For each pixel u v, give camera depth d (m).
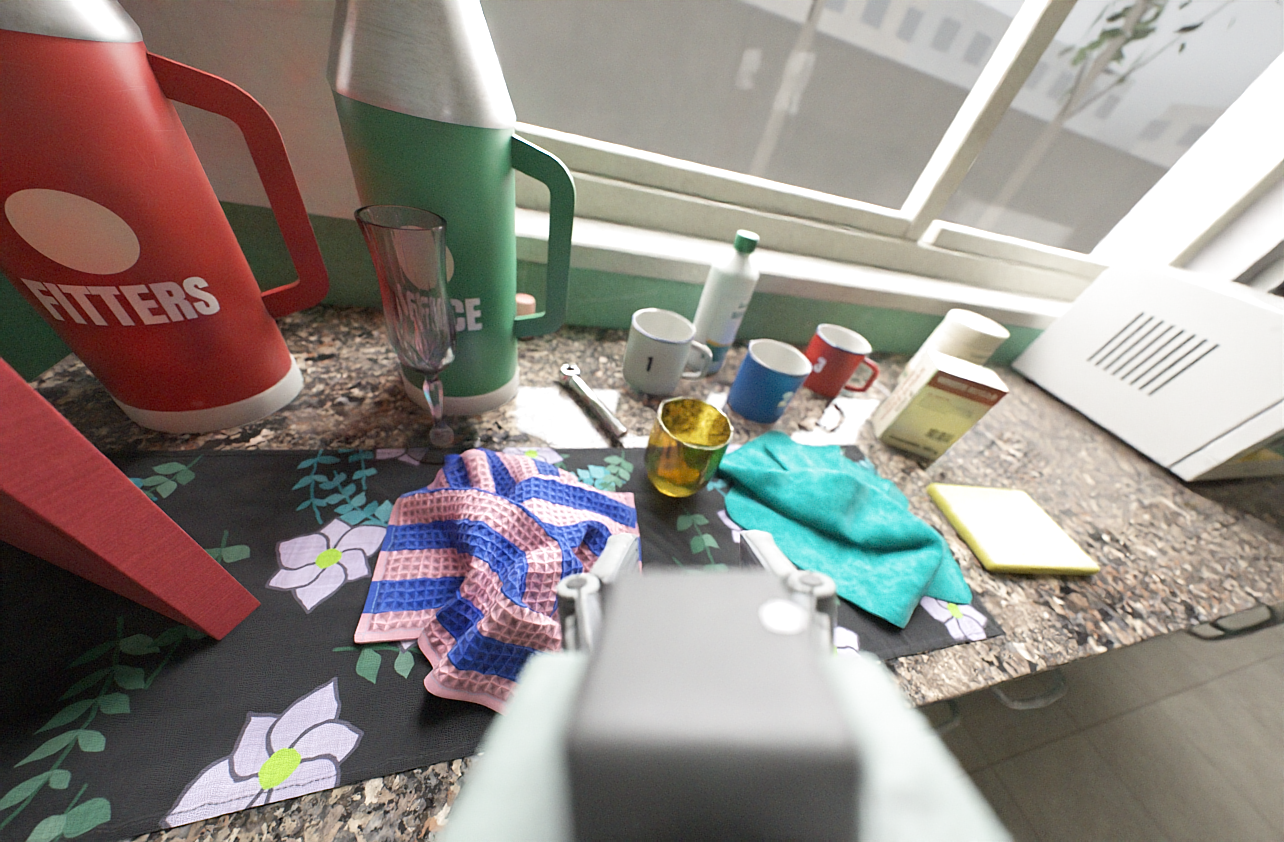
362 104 0.254
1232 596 0.491
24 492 0.147
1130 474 0.671
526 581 0.259
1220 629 0.750
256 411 0.367
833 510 0.409
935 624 0.366
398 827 0.205
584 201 0.617
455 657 0.235
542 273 0.582
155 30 0.356
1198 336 0.657
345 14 0.239
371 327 0.513
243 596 0.248
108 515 0.172
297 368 0.411
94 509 0.167
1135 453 0.737
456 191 0.293
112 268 0.258
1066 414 0.803
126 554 0.183
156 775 0.200
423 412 0.423
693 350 0.594
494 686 0.247
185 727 0.214
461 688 0.237
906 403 0.538
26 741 0.199
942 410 0.523
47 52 0.204
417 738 0.231
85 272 0.254
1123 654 1.397
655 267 0.590
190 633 0.244
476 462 0.343
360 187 0.297
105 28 0.220
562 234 0.363
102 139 0.230
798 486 0.426
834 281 0.681
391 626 0.267
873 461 0.537
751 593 0.061
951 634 0.361
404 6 0.235
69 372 0.364
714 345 0.574
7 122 0.207
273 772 0.209
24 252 0.240
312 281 0.366
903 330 0.829
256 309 0.344
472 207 0.306
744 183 0.663
